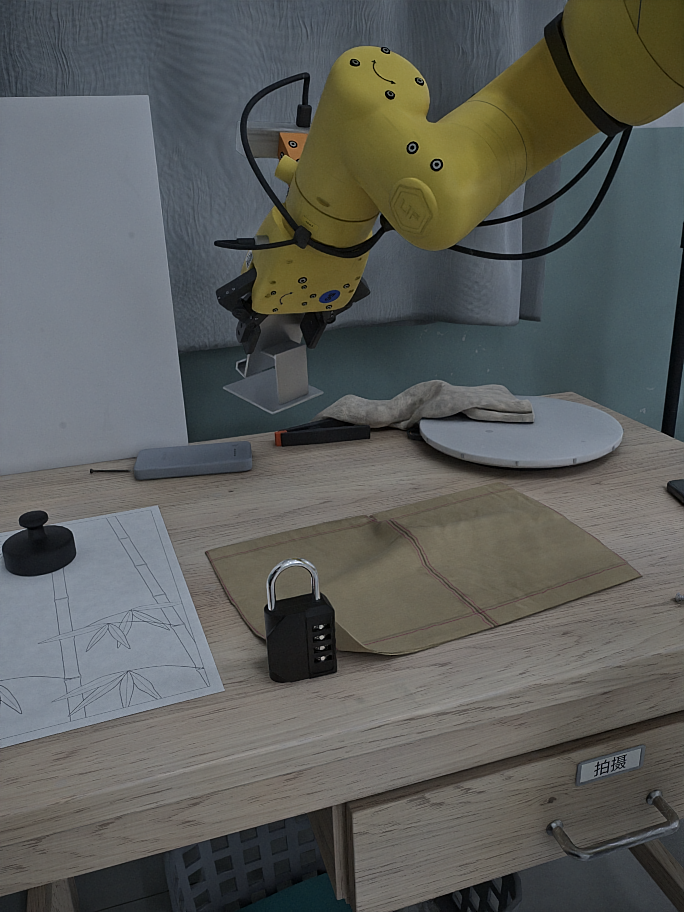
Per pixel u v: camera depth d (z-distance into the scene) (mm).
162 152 1043
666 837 1271
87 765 478
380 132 518
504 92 556
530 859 656
